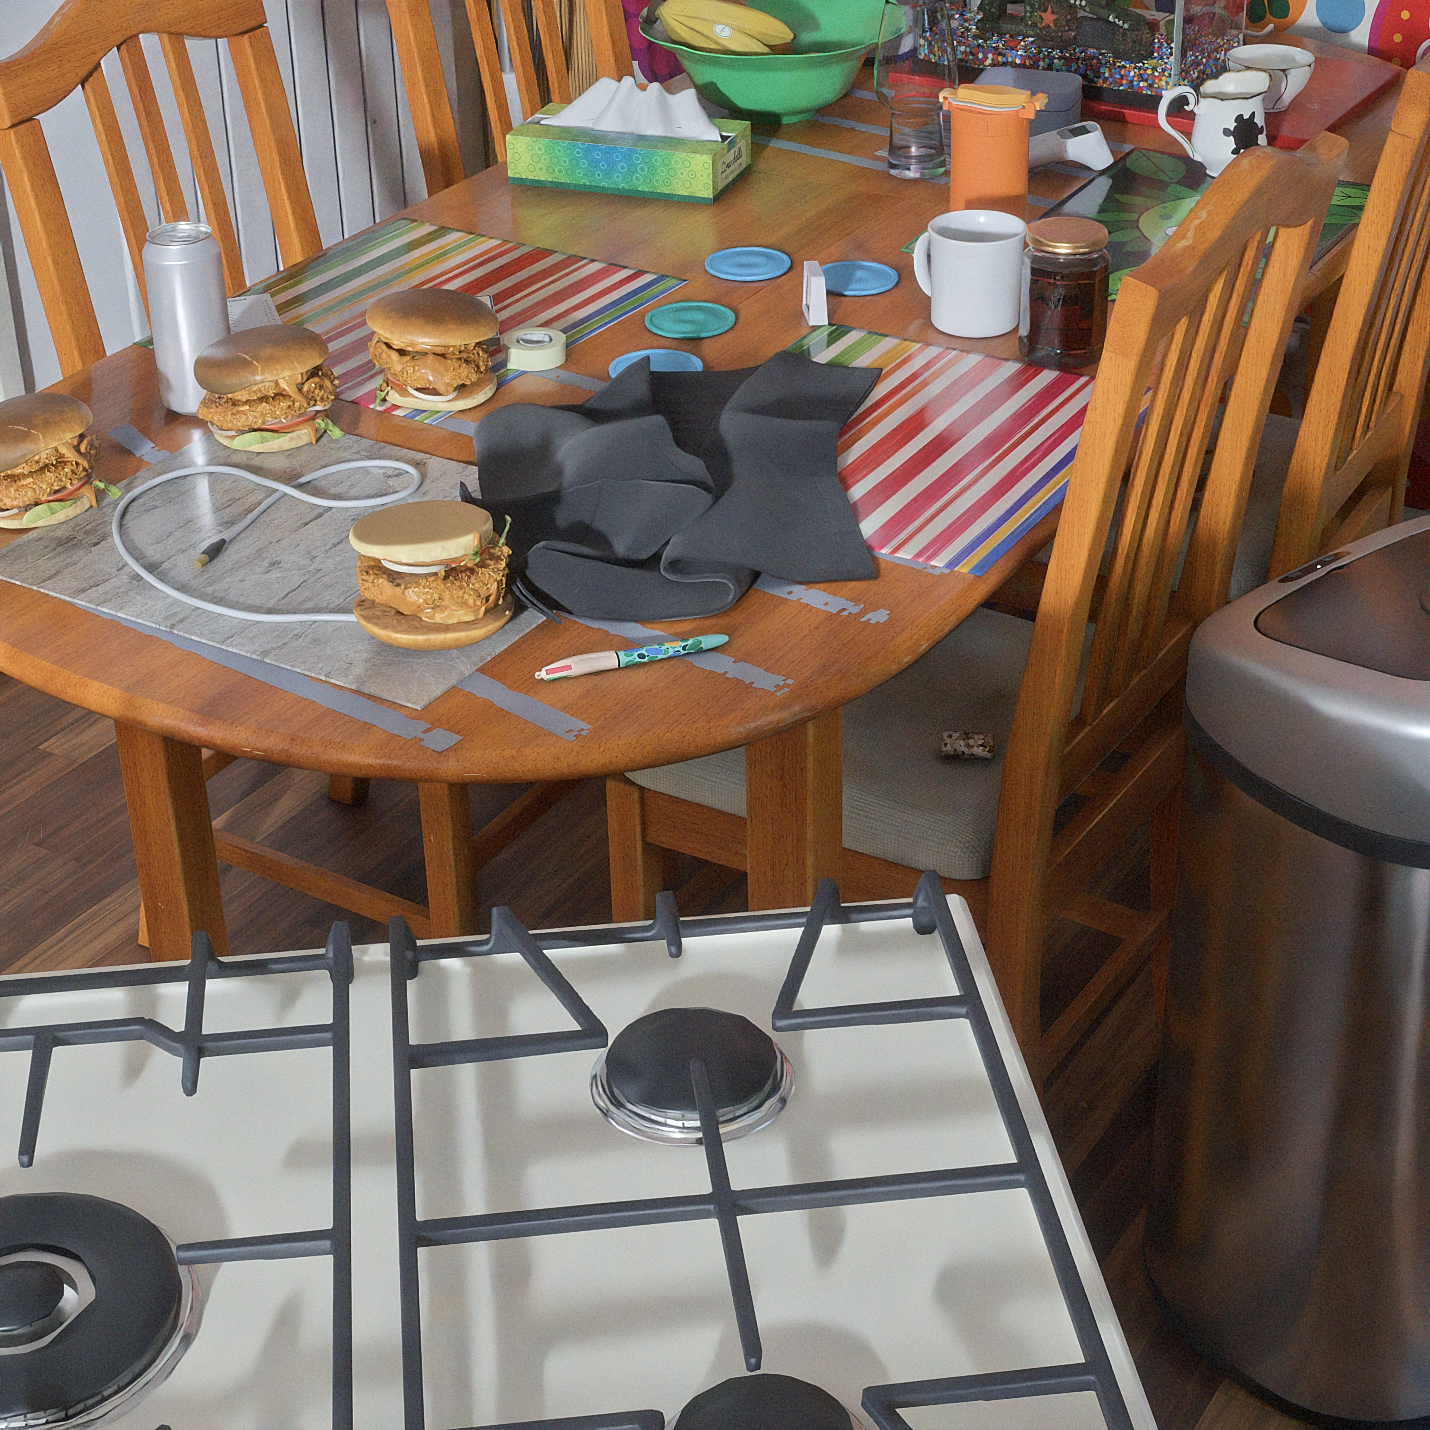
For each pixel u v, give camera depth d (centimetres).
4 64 237.2
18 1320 105.7
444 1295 109.0
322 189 353.3
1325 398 244.5
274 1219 113.3
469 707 180.5
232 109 333.7
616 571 192.0
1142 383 190.2
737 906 289.8
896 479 210.5
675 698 181.0
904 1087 120.3
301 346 214.7
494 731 177.6
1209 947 210.9
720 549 195.1
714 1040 121.1
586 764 175.6
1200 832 208.5
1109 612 212.4
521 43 298.8
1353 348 241.1
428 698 181.1
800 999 126.3
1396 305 257.1
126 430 219.5
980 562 197.6
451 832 249.1
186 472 213.2
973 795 221.0
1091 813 227.0
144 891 248.4
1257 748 196.9
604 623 190.6
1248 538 261.5
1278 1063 207.2
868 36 292.4
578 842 301.6
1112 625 213.8
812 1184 109.6
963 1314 107.4
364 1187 115.0
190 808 242.8
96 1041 120.3
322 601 193.9
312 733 177.9
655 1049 120.6
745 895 291.6
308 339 216.0
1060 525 196.8
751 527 198.8
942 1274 109.5
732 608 192.2
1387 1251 209.3
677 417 220.8
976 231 238.5
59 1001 127.2
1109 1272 237.8
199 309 219.1
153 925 250.0
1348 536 271.9
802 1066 121.8
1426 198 249.4
